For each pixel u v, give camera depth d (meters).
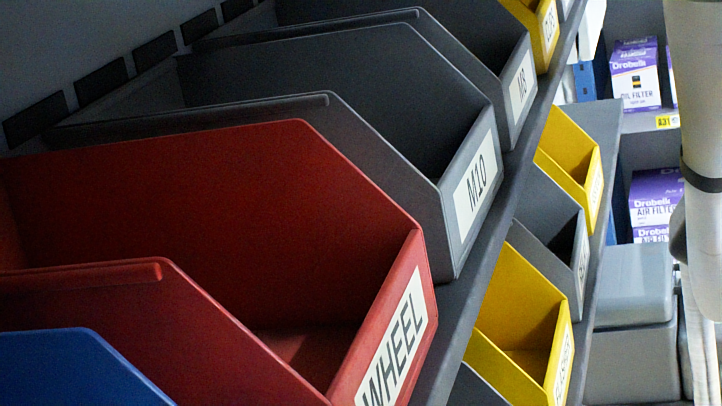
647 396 1.246
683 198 0.989
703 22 0.725
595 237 0.959
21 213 0.453
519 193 0.576
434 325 0.420
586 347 0.778
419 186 0.451
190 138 0.424
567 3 0.947
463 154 0.495
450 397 0.614
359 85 0.580
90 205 0.444
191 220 0.436
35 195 0.448
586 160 1.073
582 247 0.871
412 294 0.392
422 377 0.390
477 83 0.607
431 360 0.401
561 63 0.802
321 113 0.451
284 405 0.302
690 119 0.775
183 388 0.308
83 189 0.442
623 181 2.826
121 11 0.567
